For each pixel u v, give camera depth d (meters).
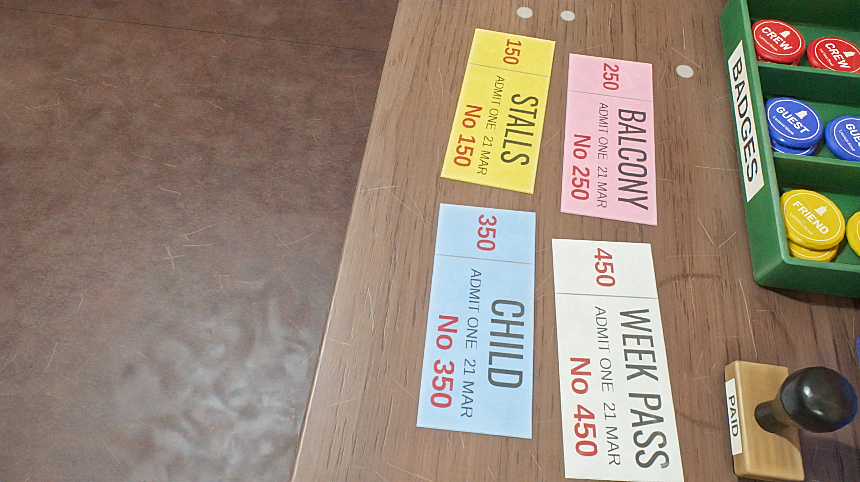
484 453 0.277
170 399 1.029
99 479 0.967
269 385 1.045
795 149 0.354
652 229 0.336
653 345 0.303
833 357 0.303
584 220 0.337
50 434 0.998
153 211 1.203
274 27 1.452
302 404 1.031
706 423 0.286
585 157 0.357
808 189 0.346
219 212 1.206
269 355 1.070
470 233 0.330
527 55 0.394
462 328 0.304
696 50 0.402
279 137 1.297
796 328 0.310
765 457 0.263
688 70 0.393
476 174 0.349
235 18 1.463
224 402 1.029
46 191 1.219
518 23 0.410
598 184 0.348
